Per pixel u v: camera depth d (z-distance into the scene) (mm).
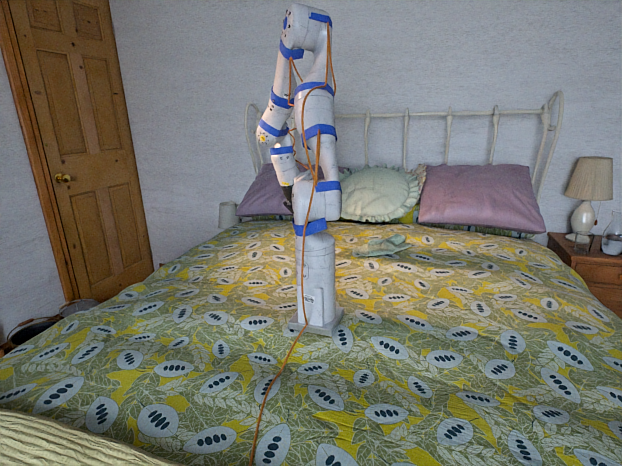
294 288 1110
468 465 536
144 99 2487
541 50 1768
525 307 962
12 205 1881
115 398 685
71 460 532
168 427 616
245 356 807
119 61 2456
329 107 809
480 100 1906
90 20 2237
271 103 1009
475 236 1542
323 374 745
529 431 596
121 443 556
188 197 2620
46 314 2094
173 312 971
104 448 551
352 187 1842
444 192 1678
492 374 730
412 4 1867
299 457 554
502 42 1804
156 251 2859
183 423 625
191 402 674
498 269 1192
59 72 2074
